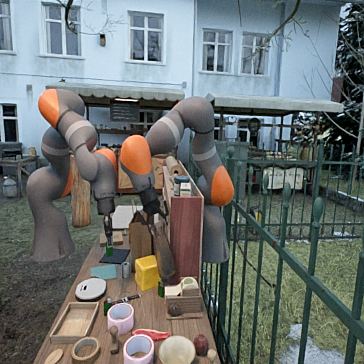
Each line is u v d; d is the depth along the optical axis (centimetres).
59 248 142.5
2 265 301.9
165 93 542.8
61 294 256.3
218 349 190.1
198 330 96.6
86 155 104.3
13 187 541.3
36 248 138.6
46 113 115.3
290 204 594.5
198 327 98.0
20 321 220.2
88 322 97.4
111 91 528.0
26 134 790.0
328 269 321.0
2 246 346.0
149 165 106.4
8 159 560.5
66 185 143.0
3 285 266.2
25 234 383.6
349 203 587.5
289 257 93.6
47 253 138.1
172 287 107.8
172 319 101.0
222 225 146.1
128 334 93.4
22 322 219.2
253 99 570.0
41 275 285.9
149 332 93.3
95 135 116.8
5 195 536.1
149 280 118.4
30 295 253.0
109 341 90.1
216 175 135.8
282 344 207.5
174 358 82.9
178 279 120.0
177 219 115.4
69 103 122.0
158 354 85.8
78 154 105.9
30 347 195.7
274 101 576.4
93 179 104.3
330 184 817.5
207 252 144.1
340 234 407.7
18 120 780.3
